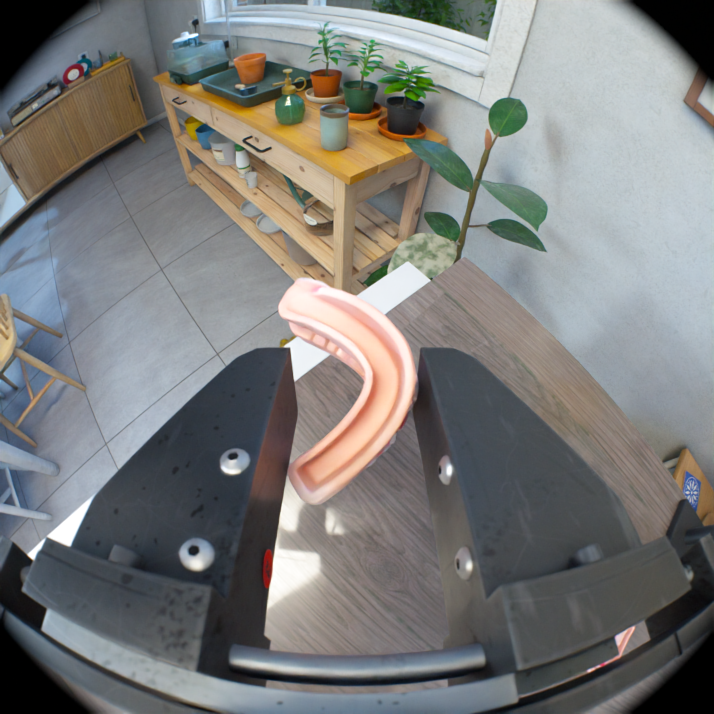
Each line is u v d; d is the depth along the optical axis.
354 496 0.221
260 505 0.062
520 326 0.289
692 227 0.399
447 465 0.065
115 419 1.111
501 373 0.268
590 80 0.384
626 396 0.776
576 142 0.508
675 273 0.487
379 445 0.083
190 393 1.185
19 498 0.885
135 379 1.191
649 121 0.347
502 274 0.929
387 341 0.092
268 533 0.066
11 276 1.411
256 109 0.782
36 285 1.380
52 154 1.431
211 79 0.877
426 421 0.090
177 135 1.395
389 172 0.767
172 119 1.297
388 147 0.693
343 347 0.094
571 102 0.451
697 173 0.326
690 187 0.357
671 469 0.642
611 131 0.428
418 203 0.955
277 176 1.216
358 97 0.701
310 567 0.198
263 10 0.902
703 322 0.472
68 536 0.183
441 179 0.872
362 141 0.700
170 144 1.982
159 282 1.401
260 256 1.483
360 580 0.196
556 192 0.629
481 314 0.292
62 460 1.005
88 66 1.256
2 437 0.986
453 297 0.298
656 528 0.206
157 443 0.065
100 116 1.527
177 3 0.983
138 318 1.313
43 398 1.106
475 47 0.569
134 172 1.826
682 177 0.360
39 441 1.019
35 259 1.471
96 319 1.301
